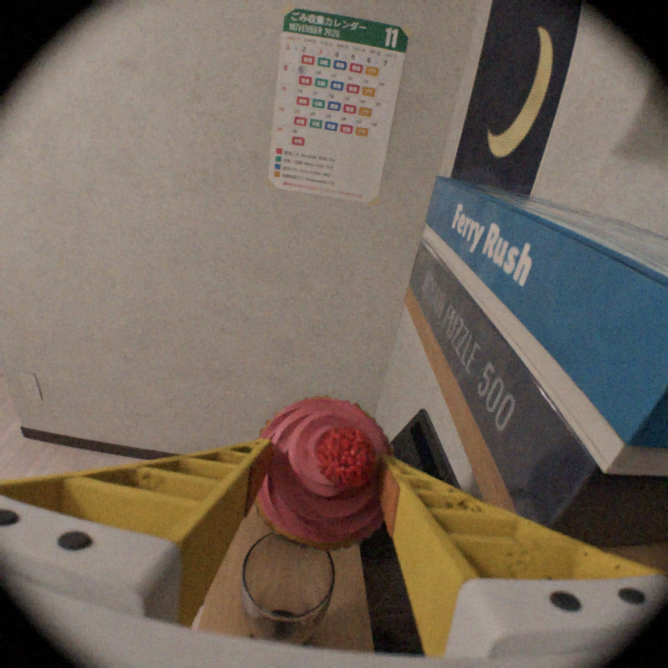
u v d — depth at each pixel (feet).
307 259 3.456
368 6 2.471
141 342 3.886
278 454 0.435
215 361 4.013
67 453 4.551
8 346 3.897
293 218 3.270
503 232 0.555
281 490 0.418
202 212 3.231
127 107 2.777
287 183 3.119
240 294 3.626
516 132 1.789
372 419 0.557
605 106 1.138
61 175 3.017
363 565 1.325
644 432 0.270
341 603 1.299
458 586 0.169
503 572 0.213
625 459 0.298
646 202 0.959
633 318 0.289
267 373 4.097
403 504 0.302
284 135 2.930
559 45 1.409
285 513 0.431
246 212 3.238
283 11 2.477
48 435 4.553
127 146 2.931
